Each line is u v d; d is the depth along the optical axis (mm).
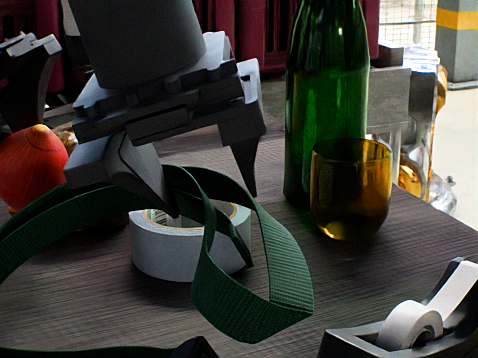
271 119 1122
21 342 573
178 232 652
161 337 582
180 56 358
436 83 1943
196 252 653
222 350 565
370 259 702
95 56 360
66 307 623
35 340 576
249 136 344
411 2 6975
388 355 451
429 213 799
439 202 2344
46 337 580
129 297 639
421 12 4657
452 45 3890
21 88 700
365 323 599
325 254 713
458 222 777
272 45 1371
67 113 1091
